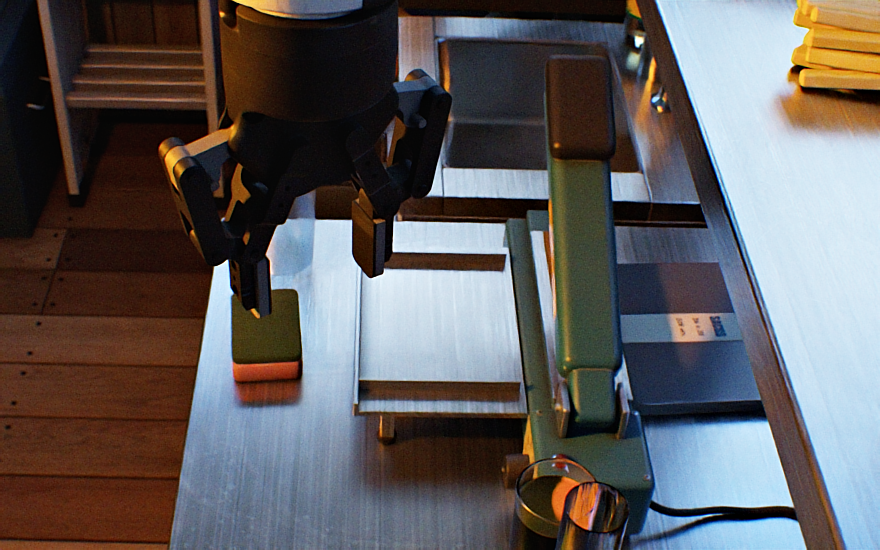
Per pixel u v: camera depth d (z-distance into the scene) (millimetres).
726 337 1190
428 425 1105
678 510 1022
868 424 477
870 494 450
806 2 661
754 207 581
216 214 535
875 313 528
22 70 2486
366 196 596
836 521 439
